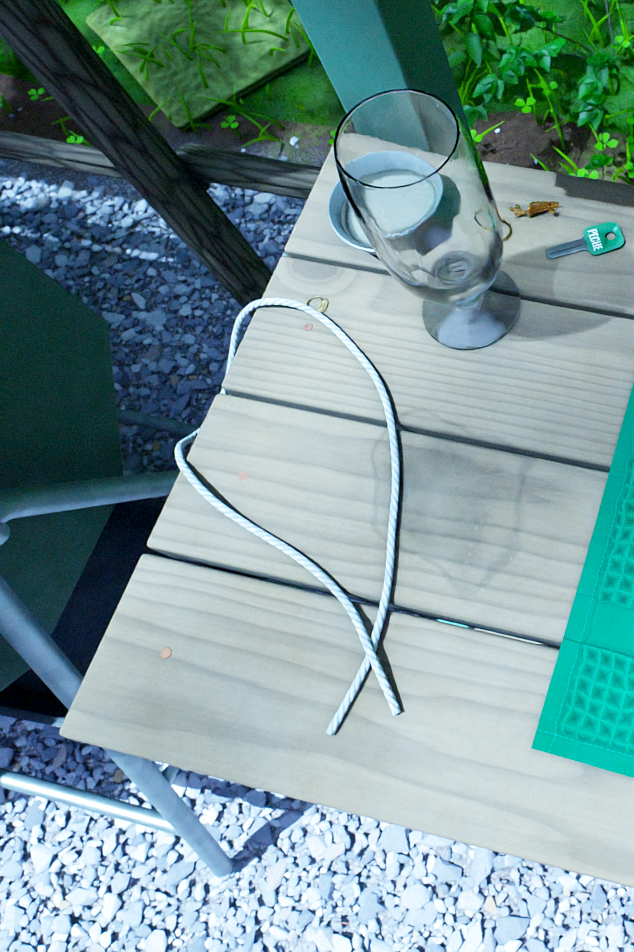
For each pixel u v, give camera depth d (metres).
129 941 1.108
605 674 0.445
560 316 0.540
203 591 0.474
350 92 0.574
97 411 0.800
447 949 1.097
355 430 0.512
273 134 1.678
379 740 0.438
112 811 1.038
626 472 0.490
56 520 0.776
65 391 0.758
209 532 0.488
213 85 1.704
